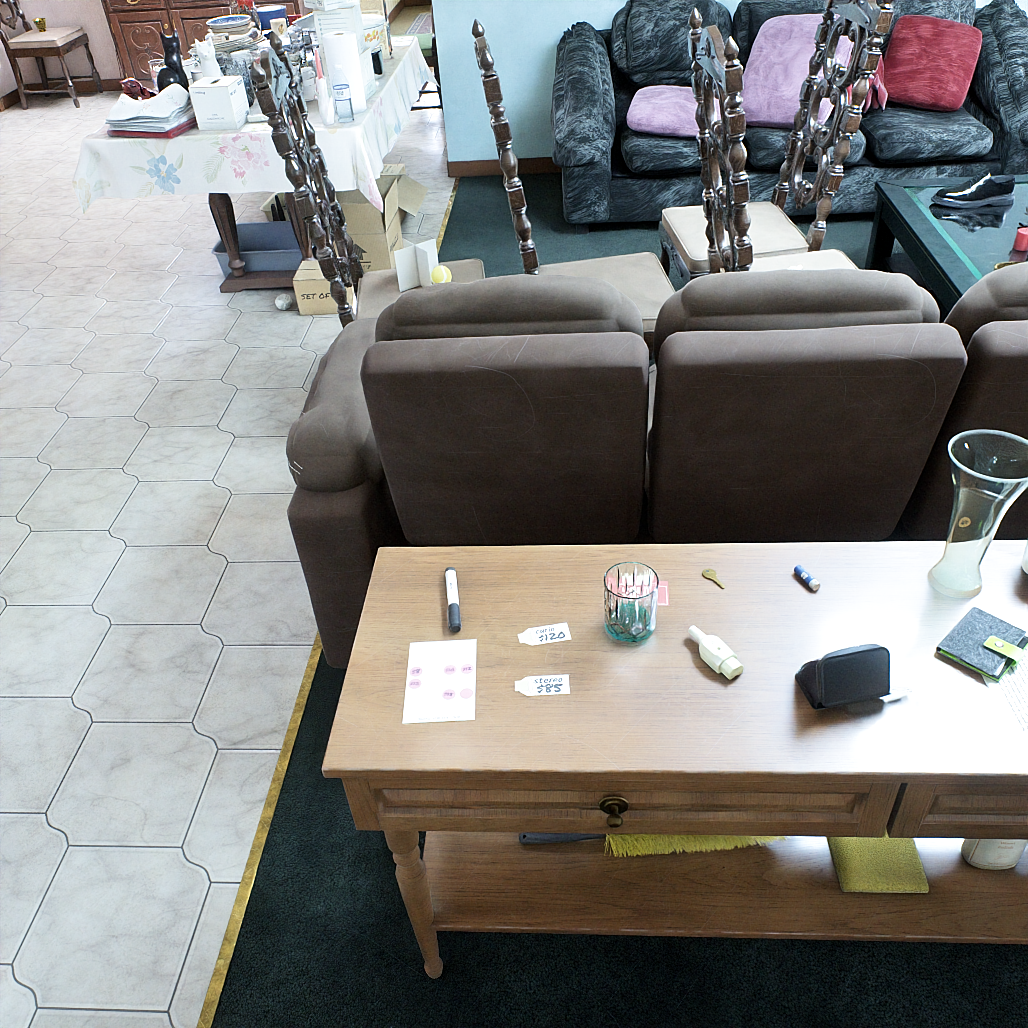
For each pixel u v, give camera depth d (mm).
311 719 2223
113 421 3384
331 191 2895
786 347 1609
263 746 2168
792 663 1302
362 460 2025
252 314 4029
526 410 1701
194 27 6808
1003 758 1158
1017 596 1378
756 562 1473
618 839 1646
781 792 1212
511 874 1657
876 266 3862
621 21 4462
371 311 2844
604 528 1990
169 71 3789
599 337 1657
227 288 4211
